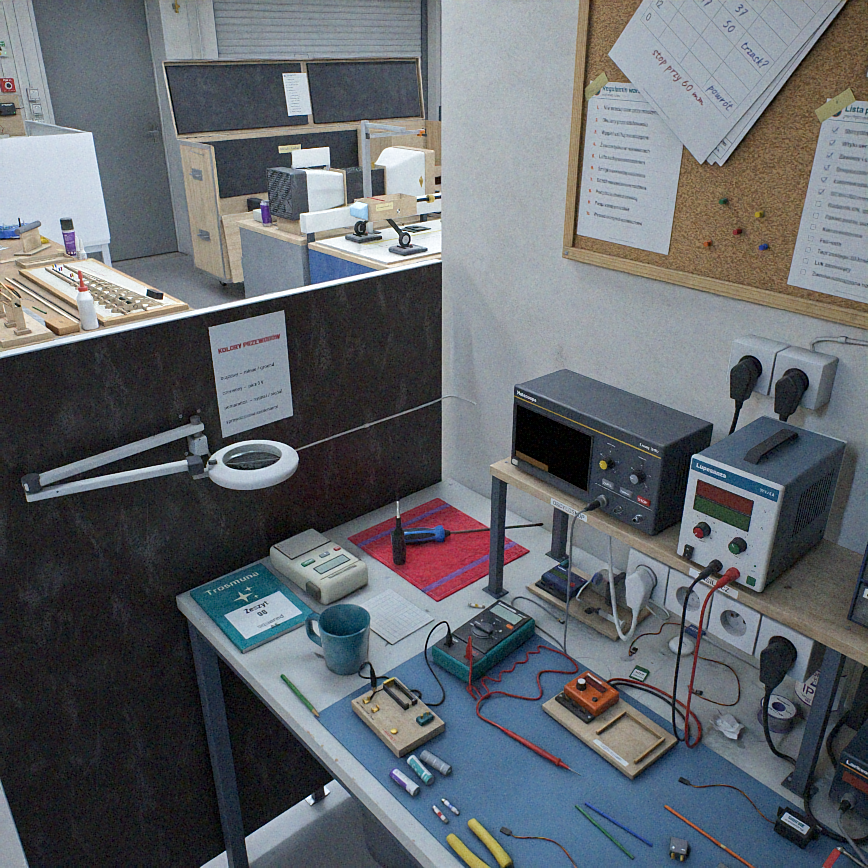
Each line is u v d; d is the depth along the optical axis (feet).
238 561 5.261
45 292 10.086
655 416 4.050
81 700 4.822
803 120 3.619
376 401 5.600
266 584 5.068
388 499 5.999
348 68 21.436
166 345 4.441
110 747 5.073
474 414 6.001
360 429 5.587
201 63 18.976
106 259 14.899
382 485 5.909
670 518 4.018
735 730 3.963
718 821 3.558
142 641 4.971
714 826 3.535
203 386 4.674
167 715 5.289
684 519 3.728
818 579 3.676
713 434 4.497
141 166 22.575
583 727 3.992
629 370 4.806
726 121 3.843
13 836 6.413
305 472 5.388
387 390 5.634
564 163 4.725
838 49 3.431
